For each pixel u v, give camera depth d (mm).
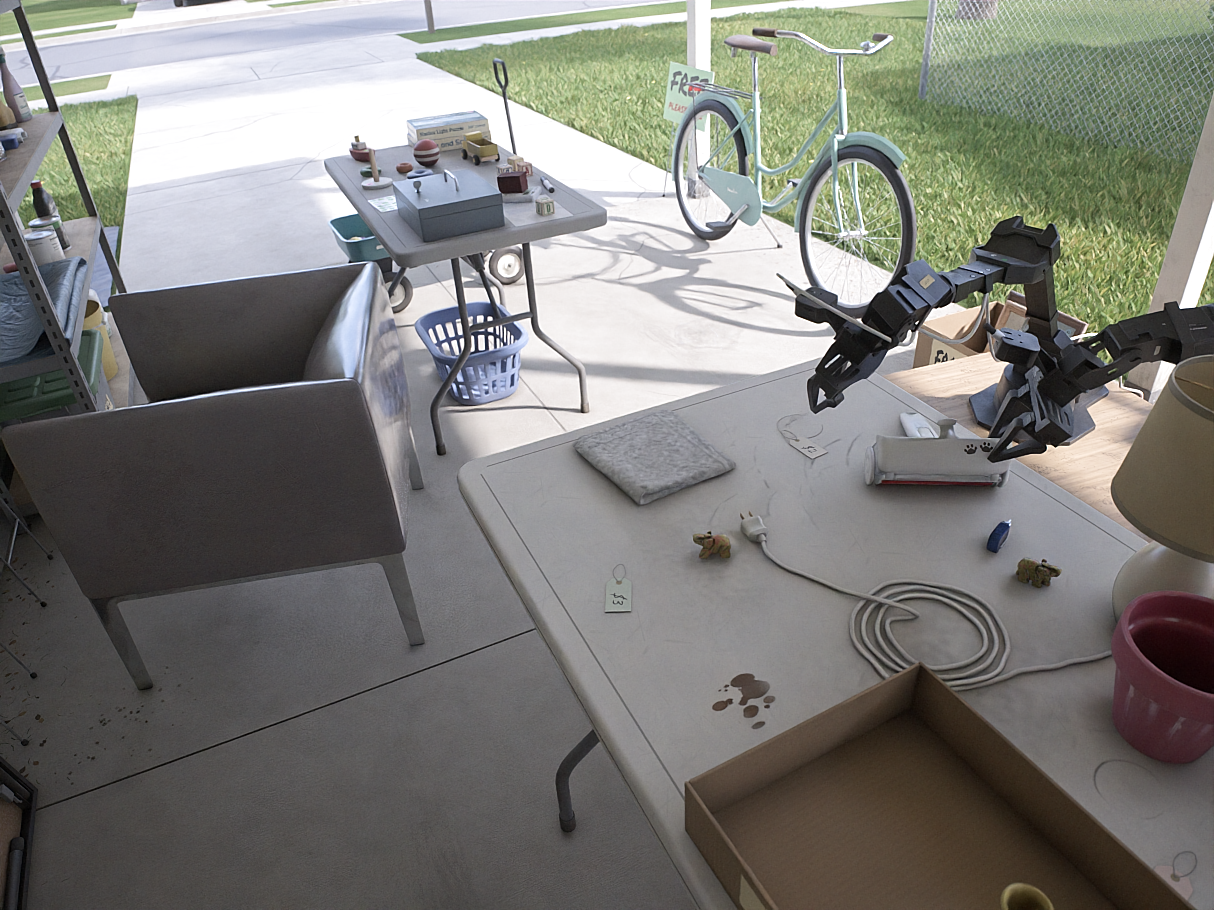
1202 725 742
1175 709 737
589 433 1368
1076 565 1043
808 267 3489
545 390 3014
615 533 1151
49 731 1838
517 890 1488
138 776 1728
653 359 3166
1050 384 1036
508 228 2253
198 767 1742
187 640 2059
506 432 2791
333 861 1551
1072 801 696
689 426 1345
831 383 1102
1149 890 645
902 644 953
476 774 1697
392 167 2878
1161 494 803
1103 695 874
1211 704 715
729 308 3511
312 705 1869
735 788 778
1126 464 861
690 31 4340
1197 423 760
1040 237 1192
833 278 3719
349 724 1819
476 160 2802
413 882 1510
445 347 3355
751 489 1216
